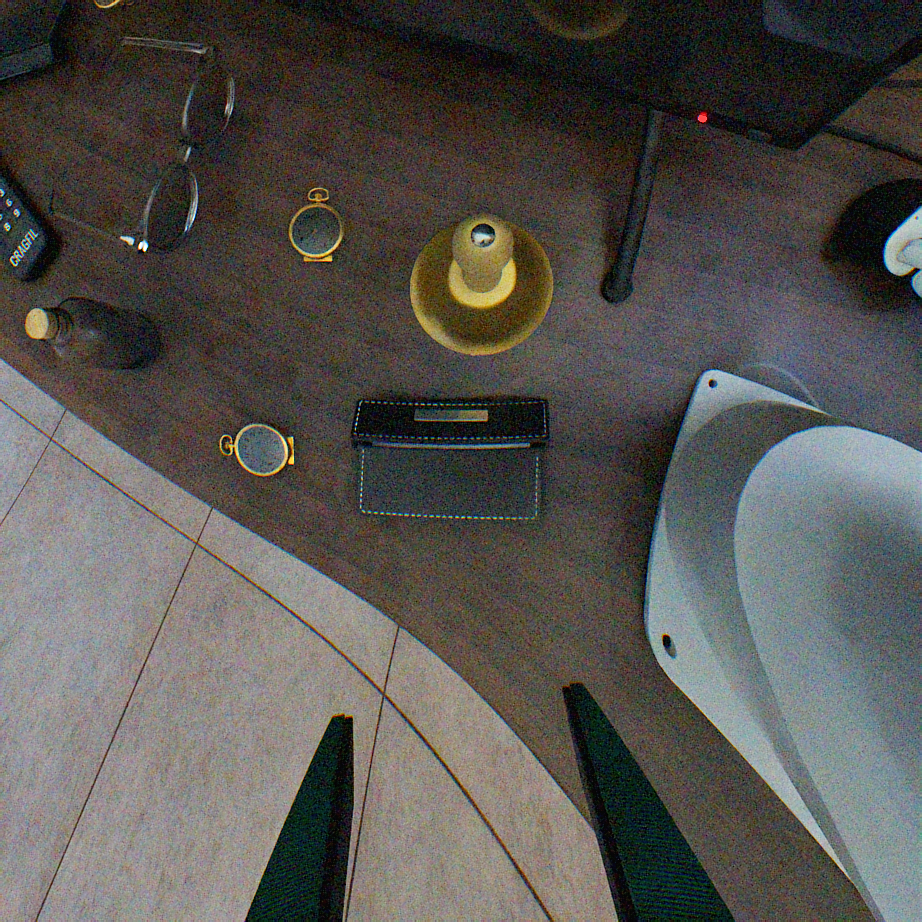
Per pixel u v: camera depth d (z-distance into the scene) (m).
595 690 0.217
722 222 0.312
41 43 0.408
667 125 0.348
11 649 0.653
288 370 0.306
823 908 0.202
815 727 0.166
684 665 0.214
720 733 0.212
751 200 0.315
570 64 0.286
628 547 0.235
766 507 0.184
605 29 0.250
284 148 0.375
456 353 0.301
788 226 0.301
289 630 0.614
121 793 0.592
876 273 0.278
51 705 0.627
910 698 0.151
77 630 0.648
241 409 0.295
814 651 0.169
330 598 0.623
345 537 0.253
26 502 0.719
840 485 0.184
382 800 0.557
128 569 0.665
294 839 0.095
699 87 0.256
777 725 0.172
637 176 0.296
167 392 0.303
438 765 0.559
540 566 0.236
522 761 0.553
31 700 0.632
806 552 0.177
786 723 0.166
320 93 0.391
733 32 0.213
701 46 0.230
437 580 0.238
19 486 0.730
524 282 0.288
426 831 0.548
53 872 0.585
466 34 0.301
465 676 0.223
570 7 0.247
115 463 0.731
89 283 0.342
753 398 0.254
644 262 0.310
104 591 0.659
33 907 0.582
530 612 0.229
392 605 0.236
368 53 0.401
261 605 0.628
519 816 0.544
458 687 0.575
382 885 0.543
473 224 0.197
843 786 0.163
